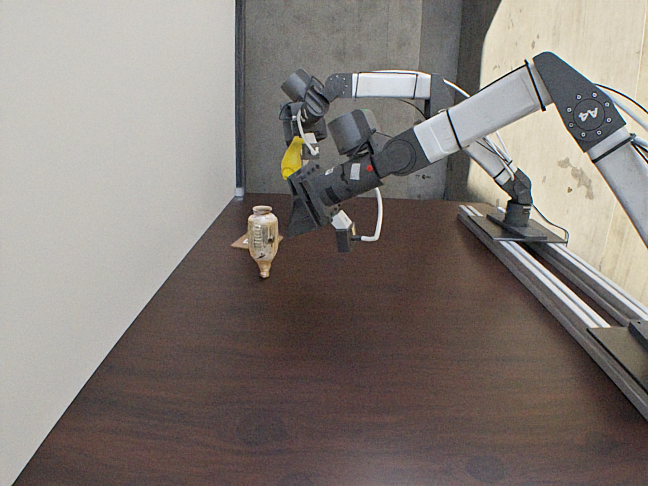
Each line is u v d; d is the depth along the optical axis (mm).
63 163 451
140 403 486
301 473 405
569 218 2011
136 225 666
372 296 783
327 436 455
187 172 921
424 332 669
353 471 409
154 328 647
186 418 469
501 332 672
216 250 971
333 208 720
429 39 3960
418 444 445
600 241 1738
